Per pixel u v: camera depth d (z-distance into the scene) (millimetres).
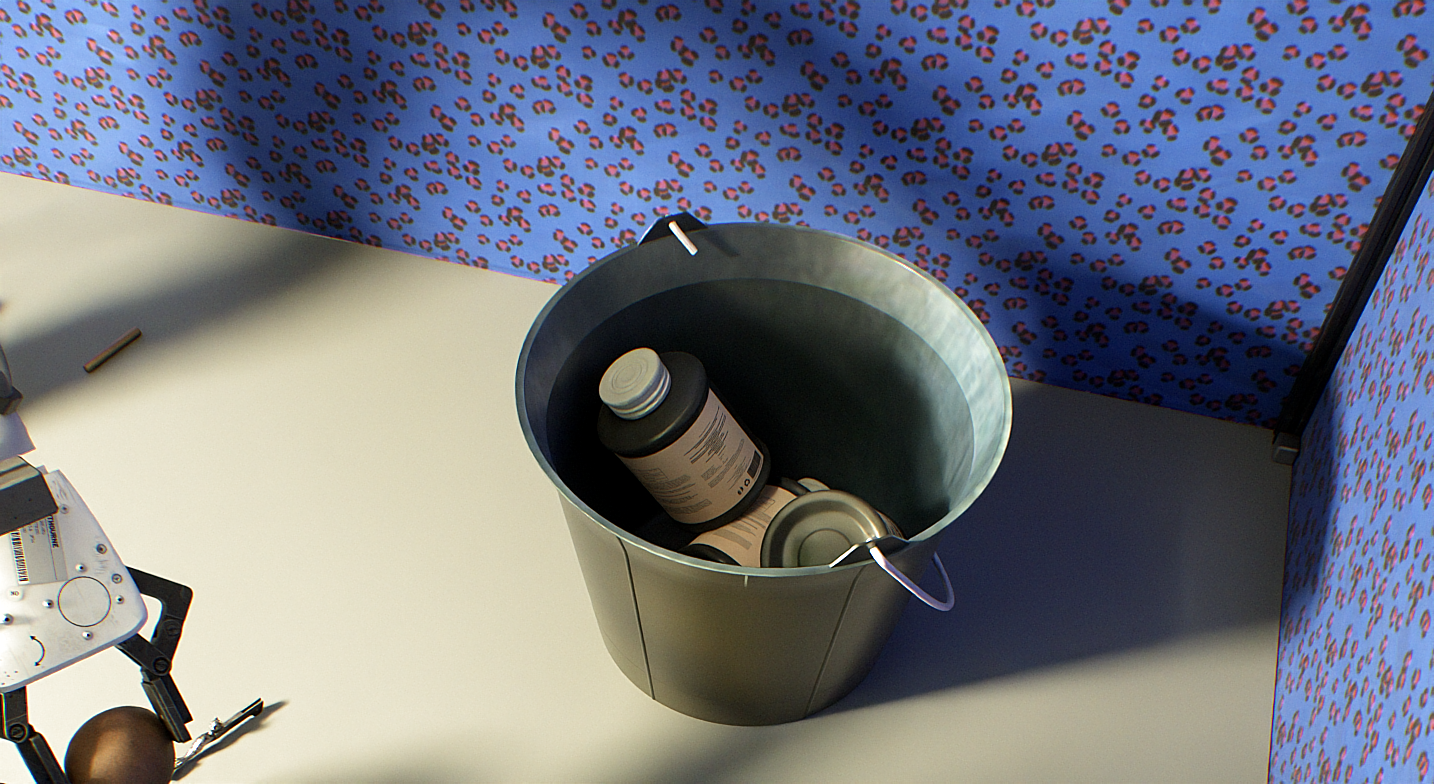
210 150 1420
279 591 1251
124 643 908
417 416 1356
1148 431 1379
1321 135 1157
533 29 1242
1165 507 1334
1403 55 1096
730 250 1151
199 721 1184
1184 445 1372
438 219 1421
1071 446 1366
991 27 1151
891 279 1137
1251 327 1306
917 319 1136
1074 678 1236
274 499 1301
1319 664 1128
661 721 1200
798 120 1251
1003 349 1387
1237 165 1192
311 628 1233
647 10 1206
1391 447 1076
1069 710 1220
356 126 1360
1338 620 1105
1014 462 1354
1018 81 1180
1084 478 1347
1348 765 1002
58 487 874
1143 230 1257
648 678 1176
